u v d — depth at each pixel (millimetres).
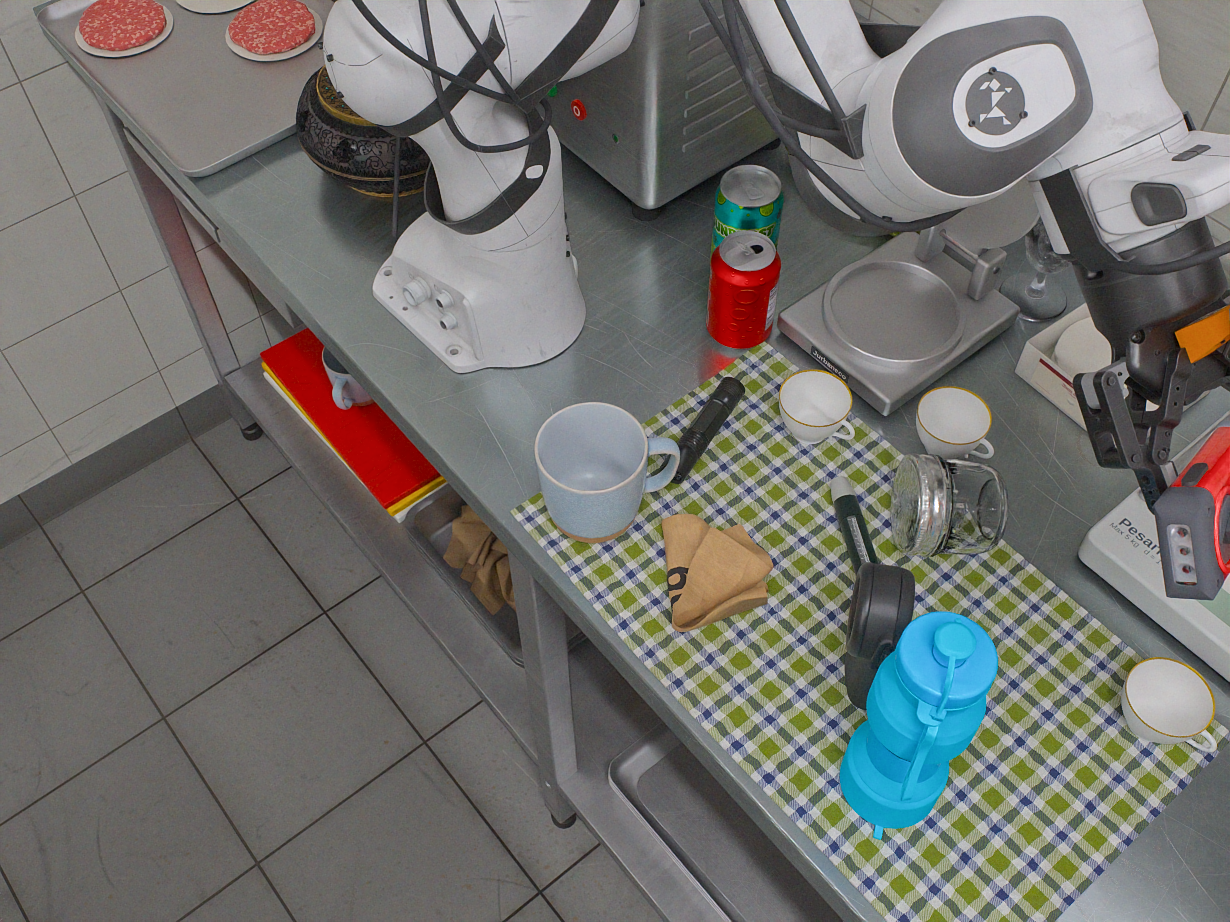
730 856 1583
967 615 1027
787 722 973
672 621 986
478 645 1797
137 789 1880
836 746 960
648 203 1276
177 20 1533
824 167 731
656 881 1594
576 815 1849
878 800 887
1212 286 686
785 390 1123
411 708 1954
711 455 1127
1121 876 902
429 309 1218
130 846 1828
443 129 961
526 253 1099
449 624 1818
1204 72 1093
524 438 1145
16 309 1849
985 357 1198
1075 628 1019
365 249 1295
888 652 888
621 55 1156
